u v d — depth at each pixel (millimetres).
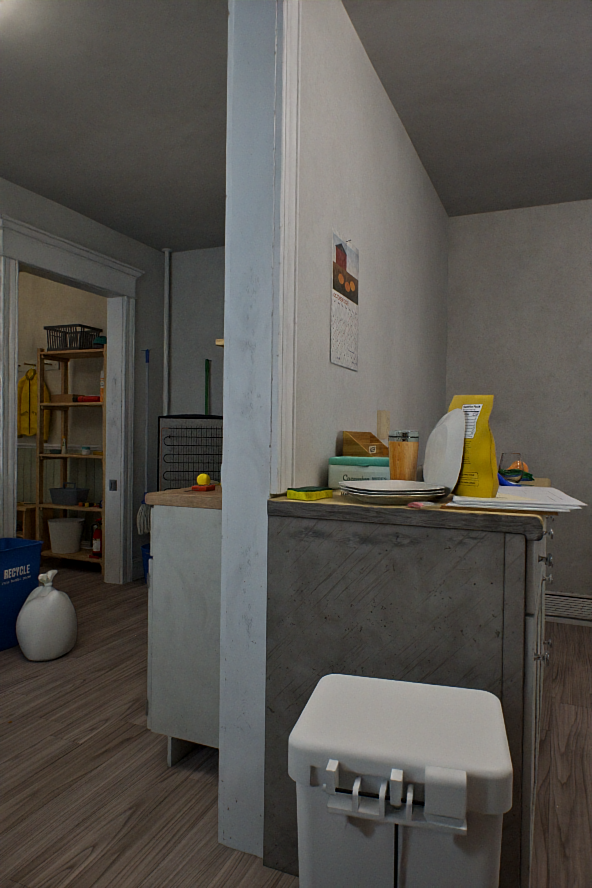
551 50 2156
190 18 2030
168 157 3056
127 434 4297
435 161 3060
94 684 2574
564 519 3573
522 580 1257
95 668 2748
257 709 1535
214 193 3496
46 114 2661
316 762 950
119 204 3692
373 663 1390
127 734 2151
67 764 1952
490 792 885
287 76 1528
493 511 1305
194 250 4585
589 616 3463
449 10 1968
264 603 1525
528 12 1968
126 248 4279
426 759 916
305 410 1725
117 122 2724
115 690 2517
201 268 4561
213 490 2081
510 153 2958
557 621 3526
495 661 1283
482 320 3752
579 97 2457
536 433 3632
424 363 3223
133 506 4399
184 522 1916
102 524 4507
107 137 2866
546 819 1704
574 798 1806
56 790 1810
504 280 3700
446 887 916
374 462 1753
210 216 3867
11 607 2979
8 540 3245
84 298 5013
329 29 1847
